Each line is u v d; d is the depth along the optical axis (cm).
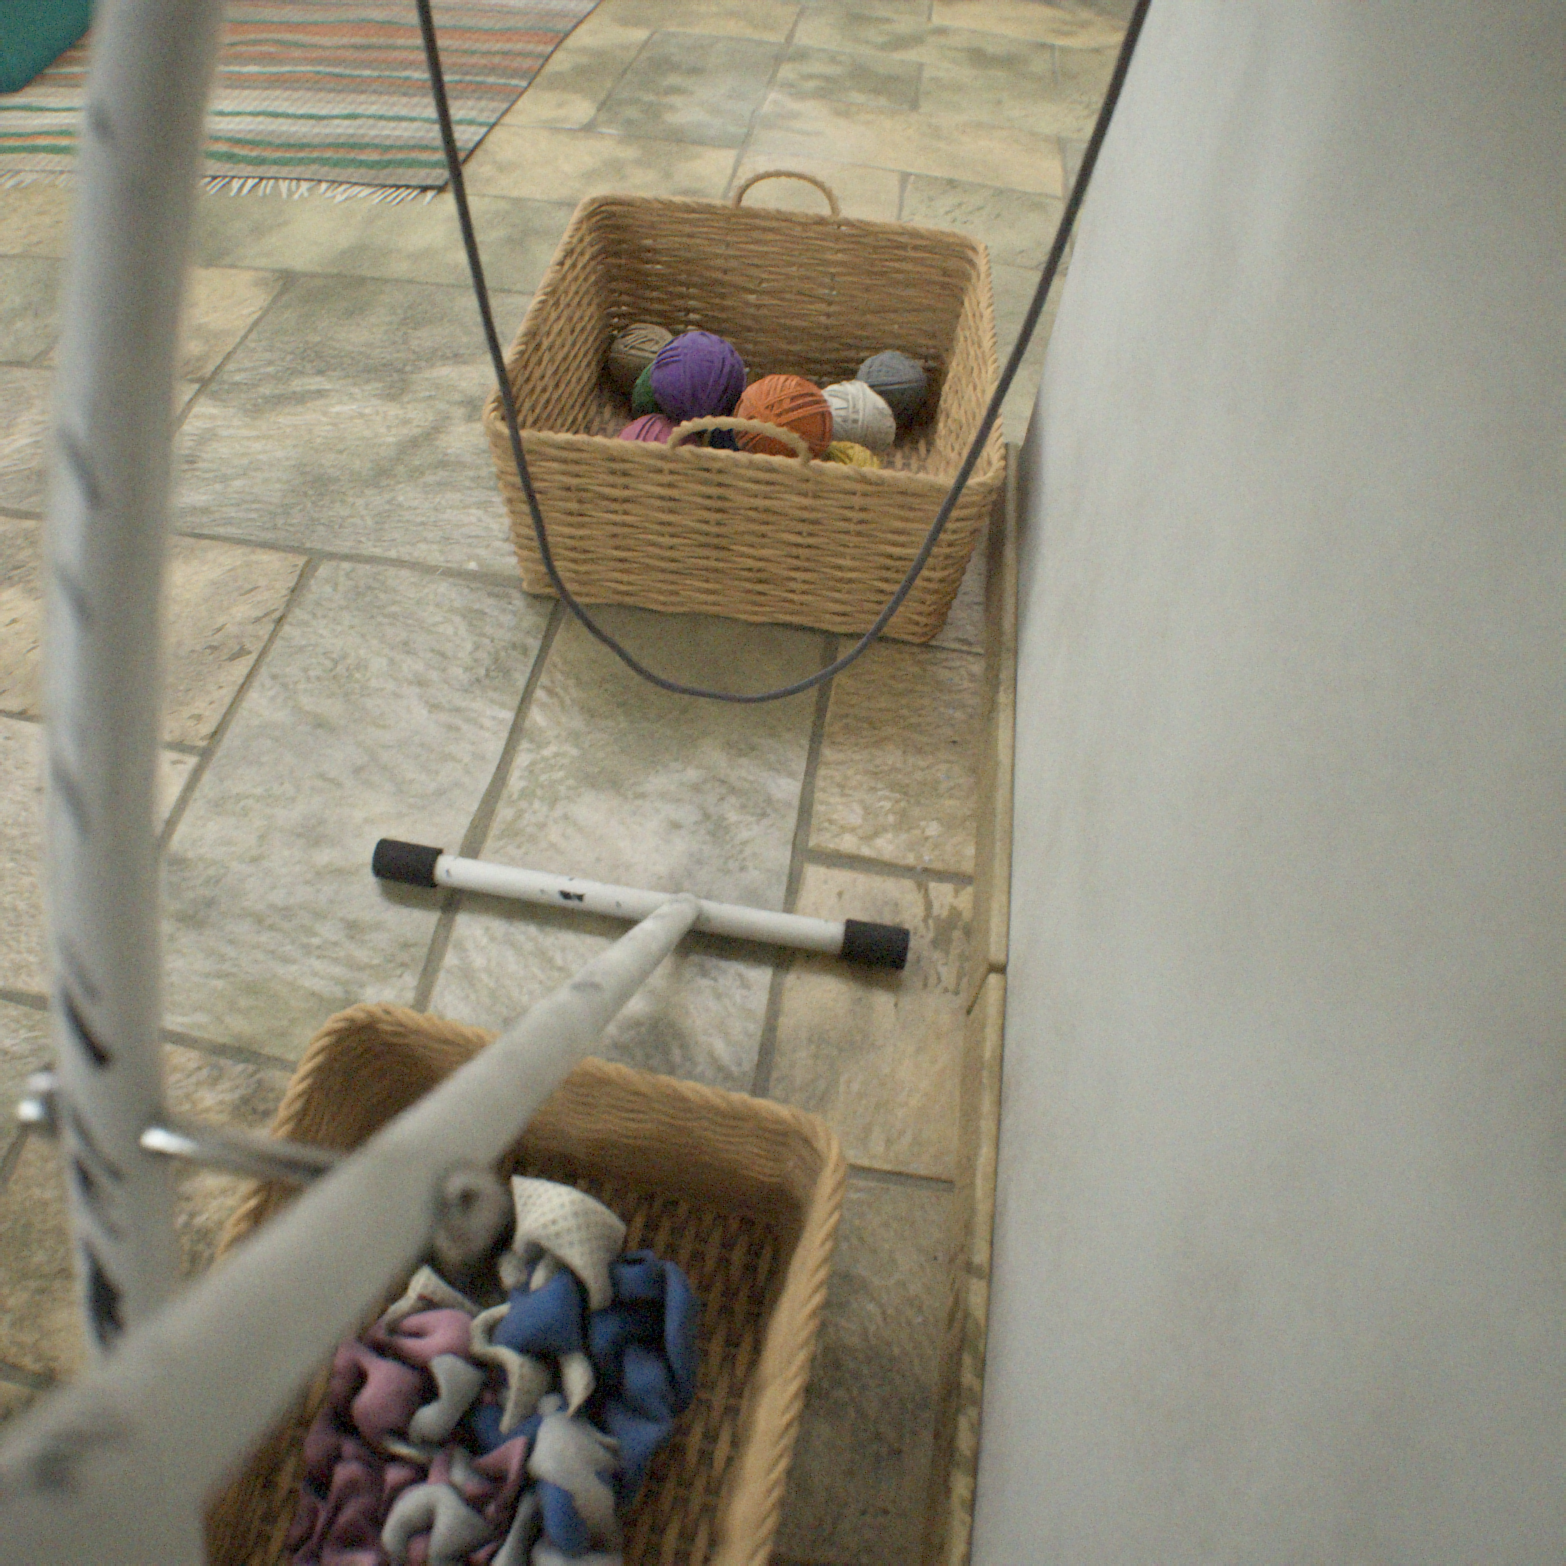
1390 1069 25.9
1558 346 22.6
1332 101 37.3
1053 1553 42.2
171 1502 12.2
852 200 154.6
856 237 113.9
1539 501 23.0
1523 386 24.0
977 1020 76.6
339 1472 54.4
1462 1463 19.5
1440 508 27.5
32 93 168.1
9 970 77.1
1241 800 39.1
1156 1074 43.0
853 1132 75.9
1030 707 83.6
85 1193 23.5
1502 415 24.8
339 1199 20.4
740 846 89.0
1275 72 44.0
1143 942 47.7
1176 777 46.9
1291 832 34.4
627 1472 54.9
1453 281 27.7
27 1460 11.0
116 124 18.4
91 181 18.6
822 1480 62.6
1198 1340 33.7
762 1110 61.0
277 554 104.4
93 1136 23.1
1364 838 29.5
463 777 90.8
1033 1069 63.6
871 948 81.6
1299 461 37.8
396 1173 22.4
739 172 157.5
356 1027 62.6
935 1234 72.1
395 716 94.0
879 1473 63.0
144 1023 23.3
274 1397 15.2
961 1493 56.4
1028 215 156.6
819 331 121.3
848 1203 73.0
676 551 96.5
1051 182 164.3
